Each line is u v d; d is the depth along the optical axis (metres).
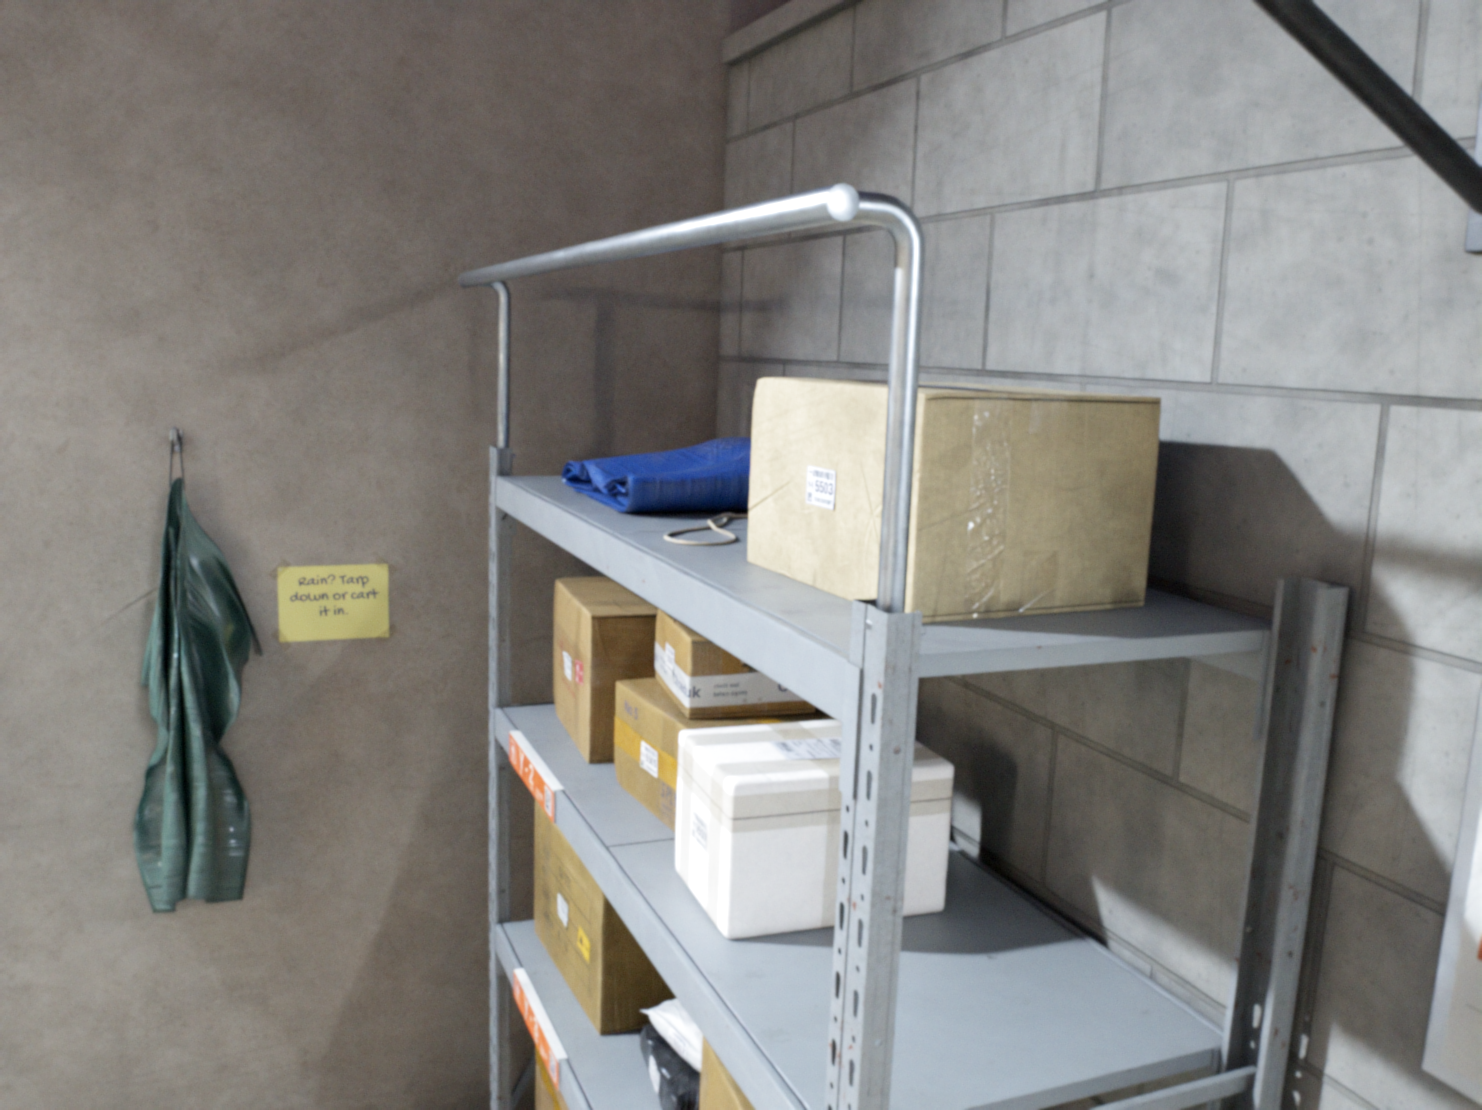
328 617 2.450
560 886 2.258
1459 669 1.075
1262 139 1.263
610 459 2.087
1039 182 1.615
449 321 2.446
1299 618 1.215
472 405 2.491
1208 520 1.356
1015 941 1.514
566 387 2.558
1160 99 1.400
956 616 1.200
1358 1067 1.182
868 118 2.032
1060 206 1.577
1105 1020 1.334
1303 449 1.230
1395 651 1.136
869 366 2.057
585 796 1.954
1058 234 1.583
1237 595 1.319
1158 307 1.417
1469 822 1.053
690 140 2.571
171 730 2.259
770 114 2.389
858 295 2.084
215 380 2.300
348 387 2.394
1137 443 1.261
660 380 2.633
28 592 2.236
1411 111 0.943
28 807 2.295
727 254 2.611
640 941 1.585
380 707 2.521
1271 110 1.250
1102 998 1.381
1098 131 1.502
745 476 1.886
